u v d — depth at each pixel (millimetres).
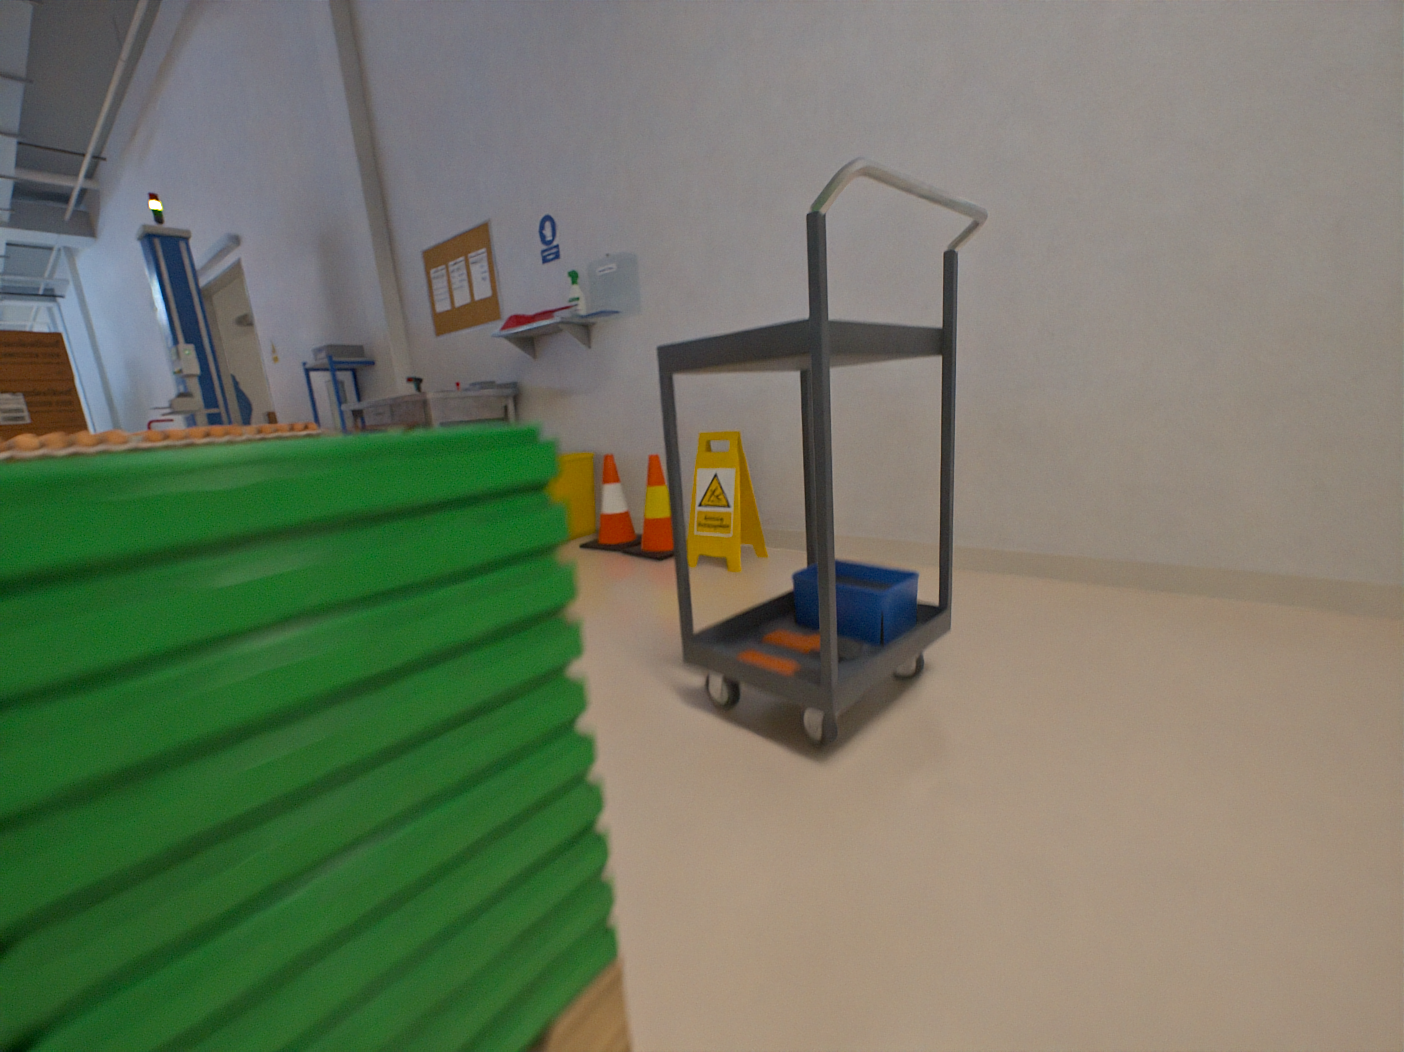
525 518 511
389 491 421
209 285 7893
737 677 1294
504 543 497
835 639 1104
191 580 344
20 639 292
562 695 560
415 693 449
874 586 1548
